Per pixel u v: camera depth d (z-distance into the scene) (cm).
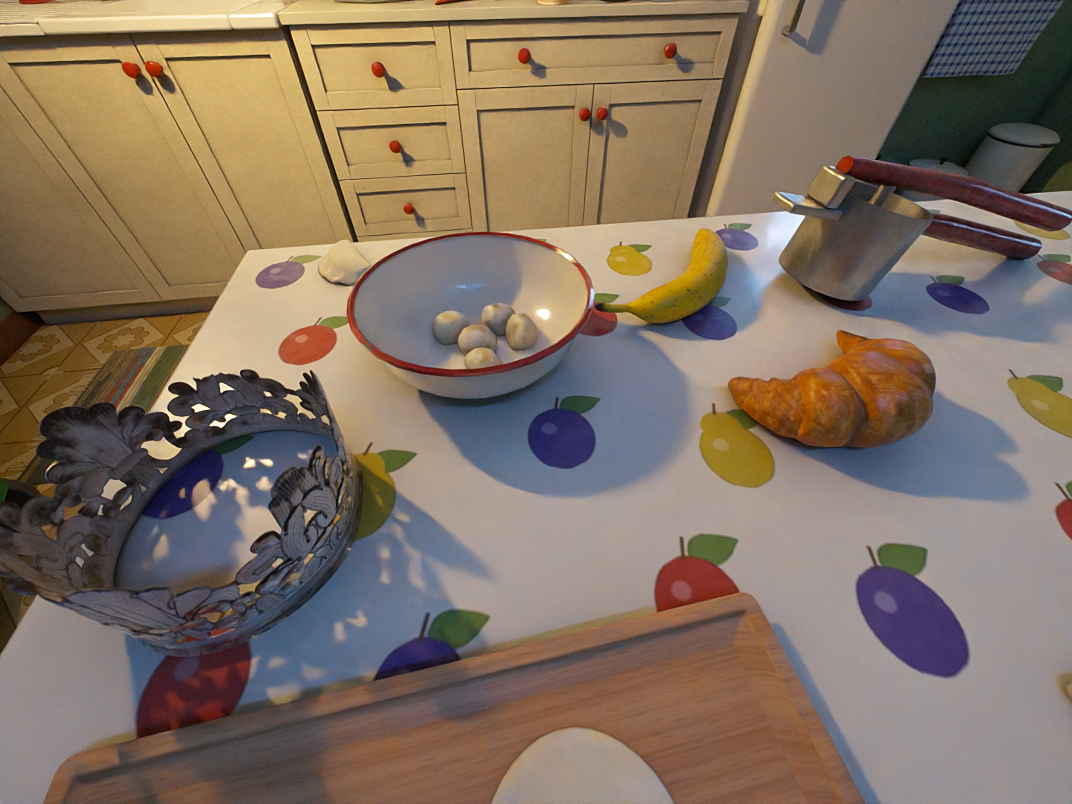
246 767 17.1
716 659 19.6
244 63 112.6
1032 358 34.2
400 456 28.1
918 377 26.2
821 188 34.1
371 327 31.3
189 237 142.0
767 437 29.0
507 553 23.7
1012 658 20.2
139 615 16.6
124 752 17.0
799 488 26.3
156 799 16.5
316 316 38.4
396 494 26.2
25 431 126.7
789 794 16.5
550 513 25.3
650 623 20.1
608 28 117.4
